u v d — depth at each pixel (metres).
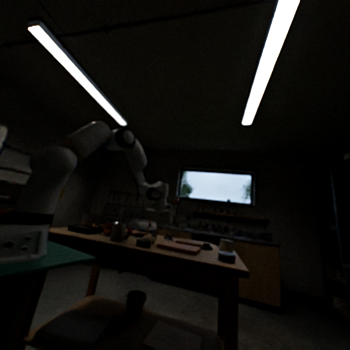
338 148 2.794
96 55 1.669
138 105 2.371
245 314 2.079
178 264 0.925
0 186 2.259
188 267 0.910
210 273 0.879
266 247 2.407
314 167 3.117
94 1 1.237
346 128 2.268
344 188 1.849
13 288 0.502
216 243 3.110
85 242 1.025
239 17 1.212
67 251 0.645
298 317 2.212
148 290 2.341
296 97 1.855
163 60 1.622
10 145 2.330
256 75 1.568
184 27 1.319
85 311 1.264
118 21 1.342
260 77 1.571
